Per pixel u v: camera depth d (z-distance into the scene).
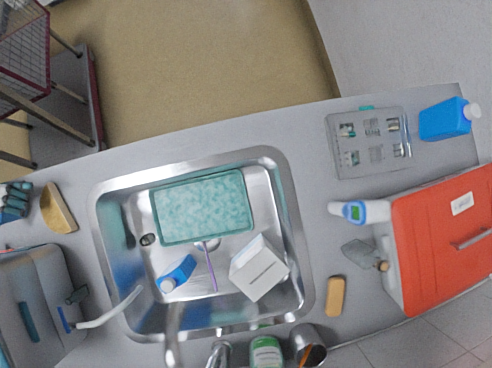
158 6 1.495
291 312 0.531
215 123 0.548
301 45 1.486
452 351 0.365
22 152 1.455
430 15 0.569
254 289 0.563
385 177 0.545
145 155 0.545
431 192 0.420
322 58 1.465
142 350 0.527
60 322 0.434
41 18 0.962
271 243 0.713
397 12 0.705
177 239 0.715
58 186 0.541
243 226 0.717
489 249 0.414
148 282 0.709
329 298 0.502
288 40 1.487
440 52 0.588
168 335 0.279
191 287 0.711
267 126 0.548
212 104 1.469
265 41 1.486
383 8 0.768
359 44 1.021
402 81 0.814
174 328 0.290
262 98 1.471
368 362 0.440
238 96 1.471
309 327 0.509
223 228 0.716
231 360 0.528
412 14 0.641
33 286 0.396
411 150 0.519
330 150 0.542
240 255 0.669
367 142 0.519
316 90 1.475
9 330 0.299
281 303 0.583
